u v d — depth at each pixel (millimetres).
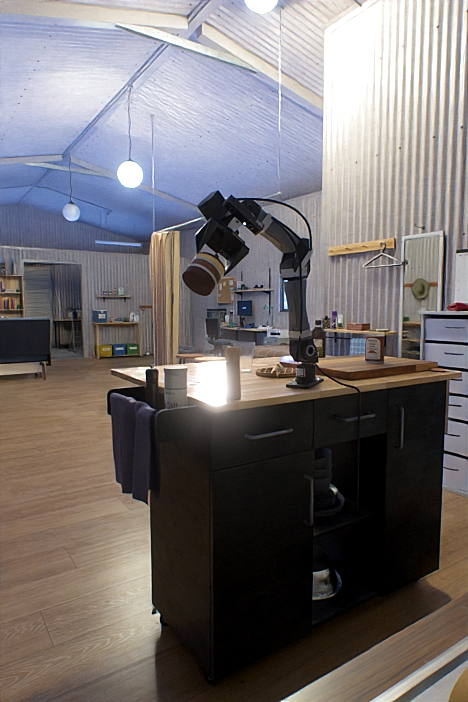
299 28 4451
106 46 4815
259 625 1456
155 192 9643
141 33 4326
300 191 8365
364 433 1651
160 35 4415
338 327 4346
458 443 2951
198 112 6335
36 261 10083
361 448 1815
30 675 1507
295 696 324
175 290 6348
